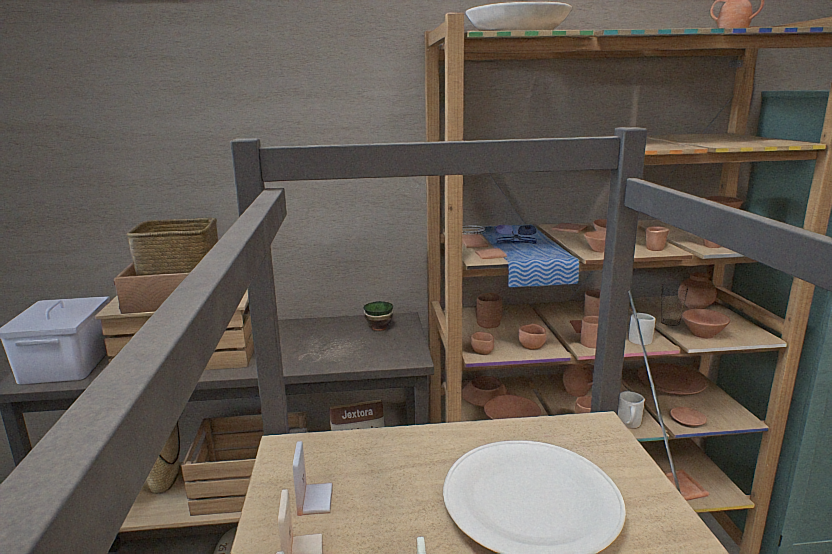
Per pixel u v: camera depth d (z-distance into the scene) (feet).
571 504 2.015
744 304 7.021
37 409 5.819
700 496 7.026
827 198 5.773
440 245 7.250
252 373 5.934
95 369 6.096
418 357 6.207
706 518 8.317
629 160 2.324
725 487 7.211
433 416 7.825
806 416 6.609
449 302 5.720
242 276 1.403
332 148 2.221
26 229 6.699
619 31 5.085
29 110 6.314
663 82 6.894
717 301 7.706
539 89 6.778
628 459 2.298
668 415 6.872
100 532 0.609
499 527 1.913
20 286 6.896
